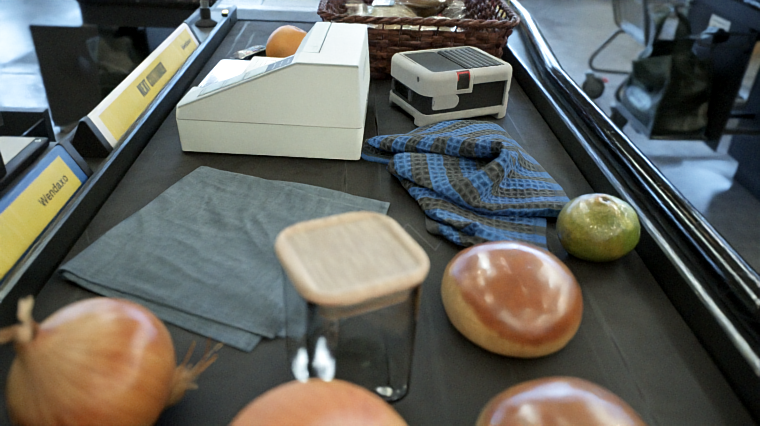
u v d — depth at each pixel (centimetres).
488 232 48.0
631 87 247.4
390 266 31.3
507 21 80.3
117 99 63.6
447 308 40.7
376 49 82.7
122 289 42.6
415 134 63.8
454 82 69.3
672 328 42.1
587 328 41.7
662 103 223.0
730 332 38.3
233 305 41.6
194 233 49.1
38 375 27.6
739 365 37.0
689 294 42.7
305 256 31.8
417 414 34.7
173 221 50.6
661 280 46.5
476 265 40.3
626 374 38.1
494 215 53.8
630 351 39.9
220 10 118.9
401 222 52.8
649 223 49.5
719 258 46.1
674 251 50.7
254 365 37.5
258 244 48.1
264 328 39.9
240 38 101.7
